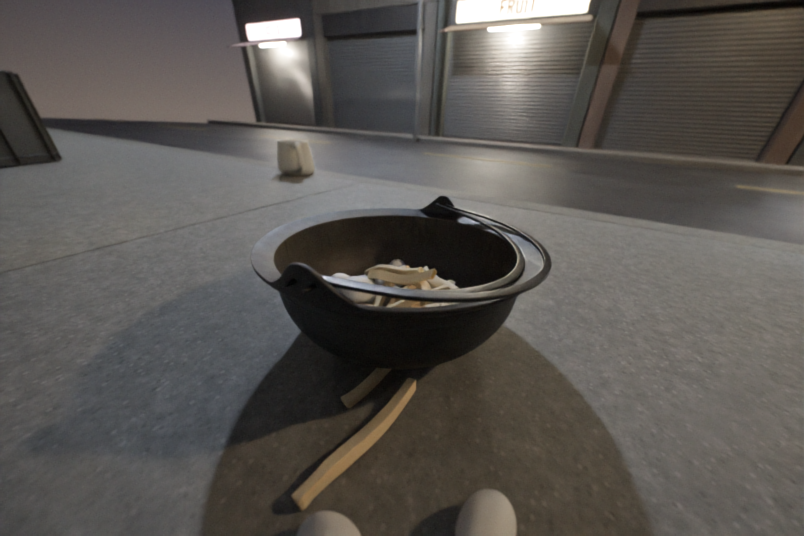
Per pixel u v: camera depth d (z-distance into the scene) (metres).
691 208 1.877
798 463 0.288
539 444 0.290
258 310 0.462
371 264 0.572
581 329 0.467
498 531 0.195
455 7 6.945
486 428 0.303
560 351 0.417
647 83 6.153
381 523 0.226
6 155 1.301
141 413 0.295
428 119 8.331
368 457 0.269
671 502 0.251
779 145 5.531
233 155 2.901
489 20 6.754
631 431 0.309
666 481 0.266
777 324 0.514
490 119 7.805
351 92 9.295
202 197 1.047
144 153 1.959
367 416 0.307
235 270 0.575
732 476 0.273
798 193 2.824
